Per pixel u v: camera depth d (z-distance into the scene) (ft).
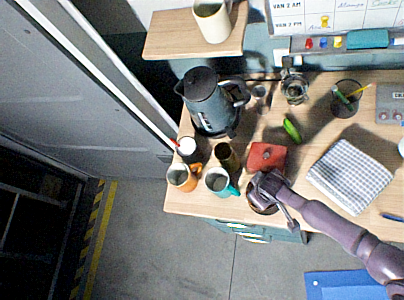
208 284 6.007
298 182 3.270
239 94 3.809
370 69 3.448
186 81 3.208
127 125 3.870
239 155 3.556
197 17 2.525
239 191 3.423
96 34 2.687
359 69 3.481
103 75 2.908
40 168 6.560
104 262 6.786
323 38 2.922
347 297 2.955
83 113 3.721
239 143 3.603
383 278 1.682
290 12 2.822
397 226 2.882
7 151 5.650
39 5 2.207
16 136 5.017
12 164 7.329
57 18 2.367
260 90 3.381
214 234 6.274
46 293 6.901
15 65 2.956
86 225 7.235
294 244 5.785
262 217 3.264
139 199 7.022
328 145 3.302
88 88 3.106
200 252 6.244
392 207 2.943
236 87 3.852
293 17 2.871
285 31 3.054
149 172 6.102
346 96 3.209
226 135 3.660
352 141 3.243
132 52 3.885
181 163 3.392
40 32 2.371
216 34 2.660
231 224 3.637
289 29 3.020
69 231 7.282
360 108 3.326
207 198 3.505
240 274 5.895
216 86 3.115
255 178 2.626
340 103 3.086
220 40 2.732
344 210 3.058
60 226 7.410
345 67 3.490
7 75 3.170
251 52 3.511
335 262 5.498
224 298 5.844
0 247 6.028
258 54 3.524
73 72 2.856
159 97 4.883
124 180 6.983
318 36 3.025
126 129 4.099
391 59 3.240
